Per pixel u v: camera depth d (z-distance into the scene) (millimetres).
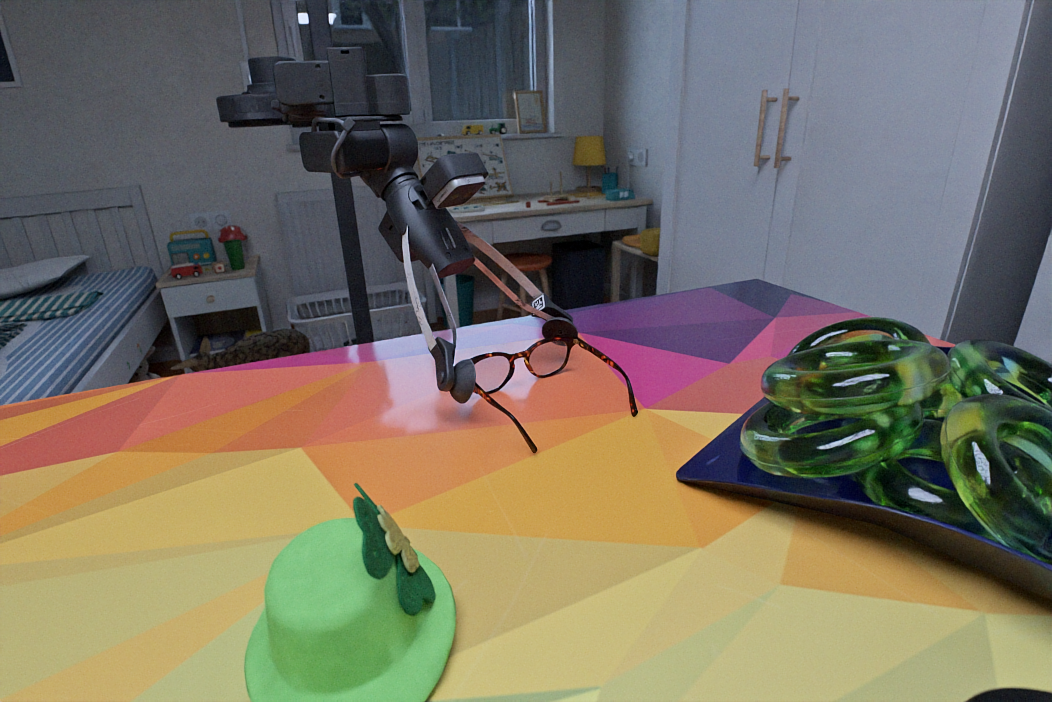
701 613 293
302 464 435
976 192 872
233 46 2163
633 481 404
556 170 2903
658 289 1782
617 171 2869
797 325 692
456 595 310
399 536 277
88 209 2149
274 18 2262
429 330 481
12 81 1911
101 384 1500
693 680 257
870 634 275
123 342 1728
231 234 2262
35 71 1940
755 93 1276
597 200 2538
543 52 2750
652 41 2406
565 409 508
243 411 520
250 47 2187
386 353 645
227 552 344
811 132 1155
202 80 2163
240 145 2300
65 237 2165
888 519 316
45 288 2037
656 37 2375
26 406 540
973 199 878
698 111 1468
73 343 1450
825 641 272
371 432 479
